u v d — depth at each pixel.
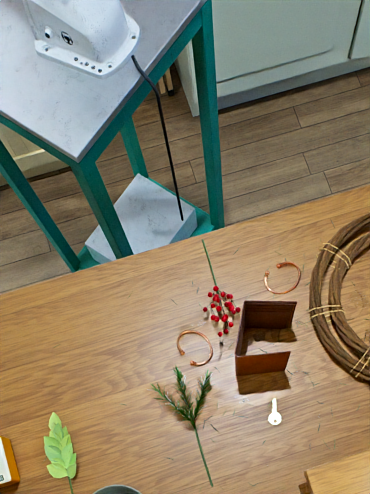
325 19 1.597
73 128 0.865
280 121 1.884
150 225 1.544
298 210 0.871
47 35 0.848
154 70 0.909
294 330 0.837
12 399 0.816
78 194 1.831
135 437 0.808
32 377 0.821
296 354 0.831
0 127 1.558
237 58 1.632
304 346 0.833
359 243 0.830
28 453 0.802
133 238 1.537
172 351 0.830
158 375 0.824
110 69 0.874
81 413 0.813
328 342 0.807
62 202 1.826
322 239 0.863
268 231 0.864
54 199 1.828
